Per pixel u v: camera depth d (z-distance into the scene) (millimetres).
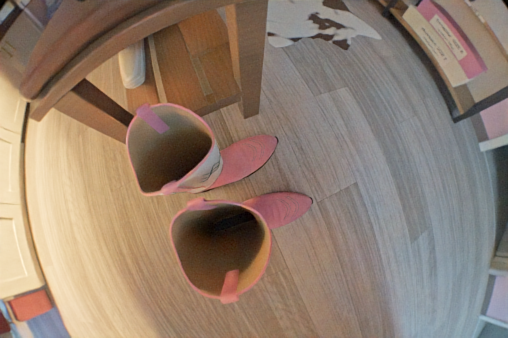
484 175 551
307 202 480
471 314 403
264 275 492
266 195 461
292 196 473
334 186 529
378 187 531
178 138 303
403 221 516
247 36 237
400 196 528
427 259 494
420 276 484
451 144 565
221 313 471
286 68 581
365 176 535
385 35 639
